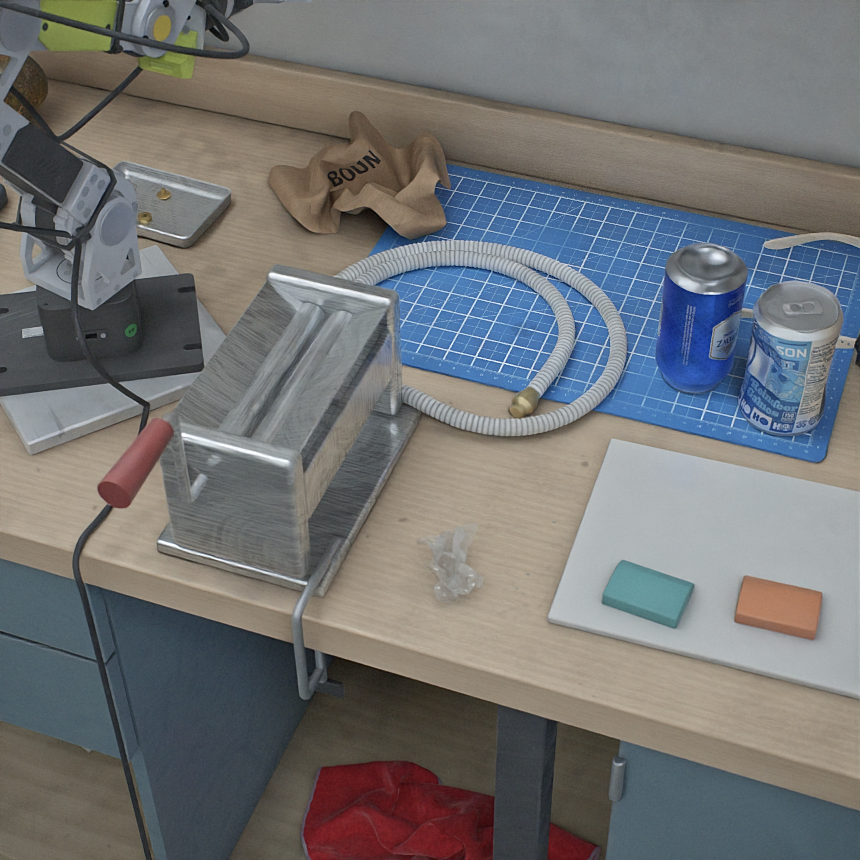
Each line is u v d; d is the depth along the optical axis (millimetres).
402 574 1190
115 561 1203
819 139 1454
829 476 1262
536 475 1265
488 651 1136
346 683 1984
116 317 1313
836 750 1072
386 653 1154
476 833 1792
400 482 1261
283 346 1203
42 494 1255
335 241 1496
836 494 1237
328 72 1585
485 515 1234
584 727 1128
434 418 1315
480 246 1460
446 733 1928
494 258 1445
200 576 1191
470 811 1797
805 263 1458
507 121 1535
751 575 1177
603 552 1195
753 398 1287
